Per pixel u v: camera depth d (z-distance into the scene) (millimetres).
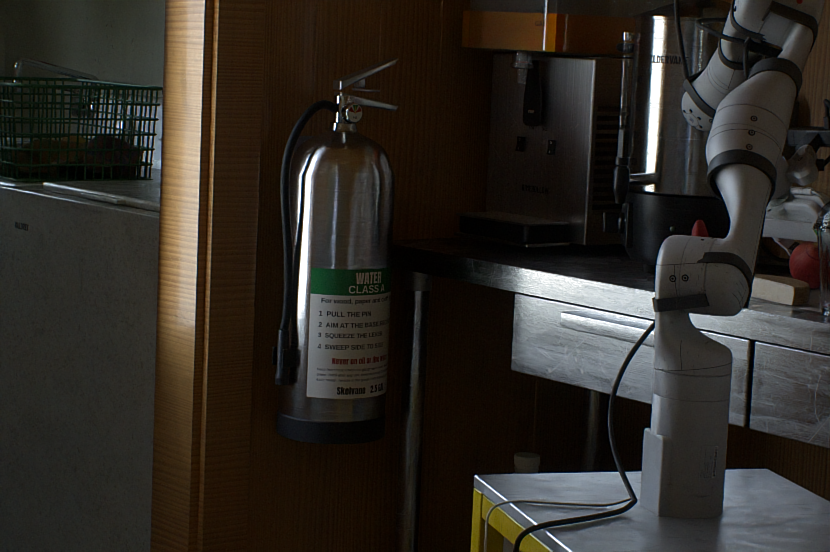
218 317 3098
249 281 3127
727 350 2255
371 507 3371
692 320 2711
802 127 2896
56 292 3620
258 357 3177
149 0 4919
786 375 2586
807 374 2558
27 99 5466
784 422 2593
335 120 3084
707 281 2209
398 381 3374
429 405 3427
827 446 2537
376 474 3369
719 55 2587
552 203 3258
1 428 3825
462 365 3464
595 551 2088
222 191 3072
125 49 5025
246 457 3168
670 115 2931
